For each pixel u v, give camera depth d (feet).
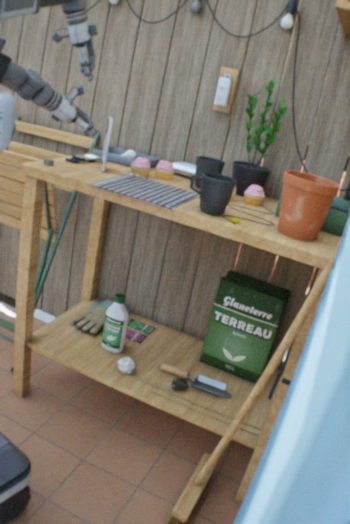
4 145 2.168
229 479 4.792
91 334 5.455
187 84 5.056
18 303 4.873
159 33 5.000
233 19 4.655
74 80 5.570
